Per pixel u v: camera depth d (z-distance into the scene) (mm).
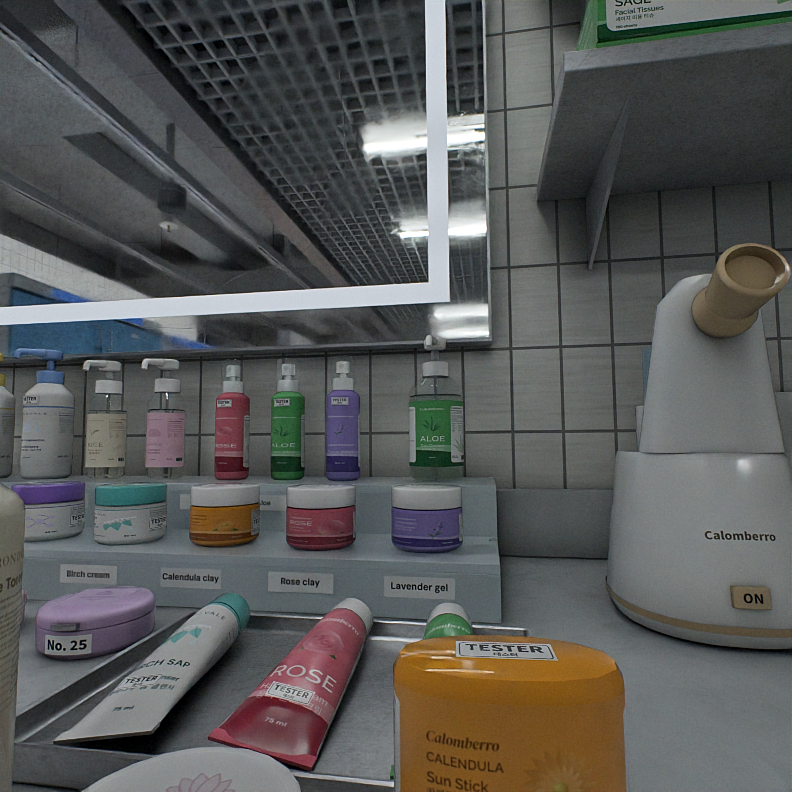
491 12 694
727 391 374
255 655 334
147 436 638
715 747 239
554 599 458
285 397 613
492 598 400
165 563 449
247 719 237
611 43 505
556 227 659
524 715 115
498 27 691
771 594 343
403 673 125
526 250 663
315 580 424
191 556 445
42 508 509
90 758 211
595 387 637
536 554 621
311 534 451
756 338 375
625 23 501
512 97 681
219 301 691
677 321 387
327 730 239
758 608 338
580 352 643
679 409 384
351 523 469
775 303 609
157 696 255
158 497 509
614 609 431
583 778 115
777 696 285
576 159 564
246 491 487
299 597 426
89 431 645
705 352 378
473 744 116
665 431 389
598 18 505
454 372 668
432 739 119
